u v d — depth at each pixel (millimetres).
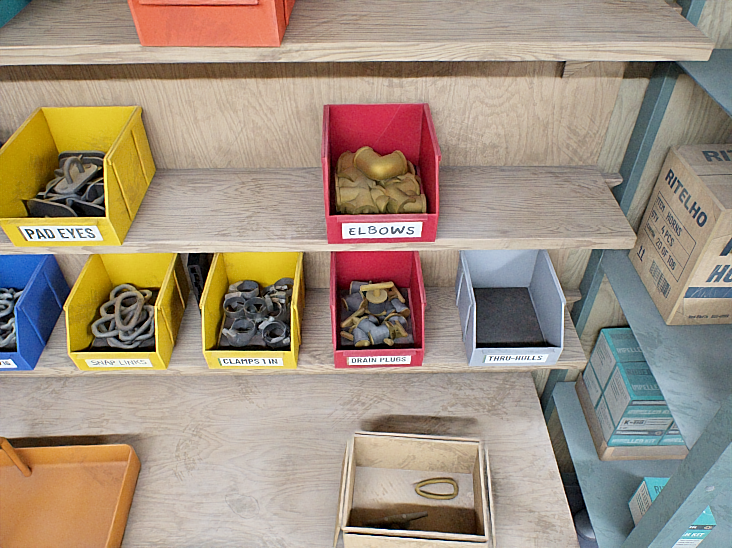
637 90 749
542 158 797
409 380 1103
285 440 1008
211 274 839
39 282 852
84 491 933
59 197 688
